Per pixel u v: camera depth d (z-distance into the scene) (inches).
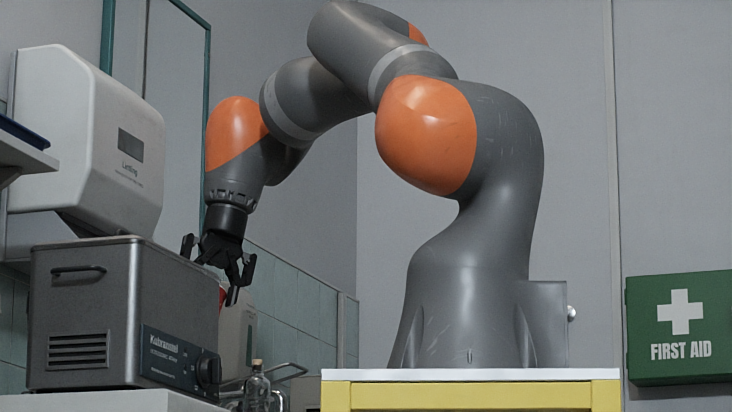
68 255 92.19
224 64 157.21
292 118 117.16
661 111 178.91
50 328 91.51
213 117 124.37
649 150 178.36
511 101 98.29
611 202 177.75
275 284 163.49
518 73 185.21
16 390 118.03
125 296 90.45
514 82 185.12
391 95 98.51
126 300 90.38
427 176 96.51
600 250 177.59
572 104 182.36
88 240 92.02
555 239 179.48
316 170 177.14
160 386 91.88
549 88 183.64
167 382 92.35
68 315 91.32
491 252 94.83
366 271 185.62
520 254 96.05
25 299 120.22
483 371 88.76
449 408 88.45
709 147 176.30
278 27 170.37
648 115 179.28
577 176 180.30
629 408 172.69
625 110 180.25
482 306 93.51
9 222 117.79
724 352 165.94
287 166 124.66
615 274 175.81
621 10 183.01
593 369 88.58
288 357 165.07
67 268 90.83
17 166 106.00
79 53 131.33
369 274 185.43
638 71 180.78
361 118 190.08
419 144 95.69
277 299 163.65
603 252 177.44
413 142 95.78
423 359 92.73
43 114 118.37
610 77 180.98
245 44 162.18
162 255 93.42
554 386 88.51
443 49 188.79
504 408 88.36
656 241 175.84
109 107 119.48
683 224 175.32
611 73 181.05
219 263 122.29
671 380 168.63
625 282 171.09
